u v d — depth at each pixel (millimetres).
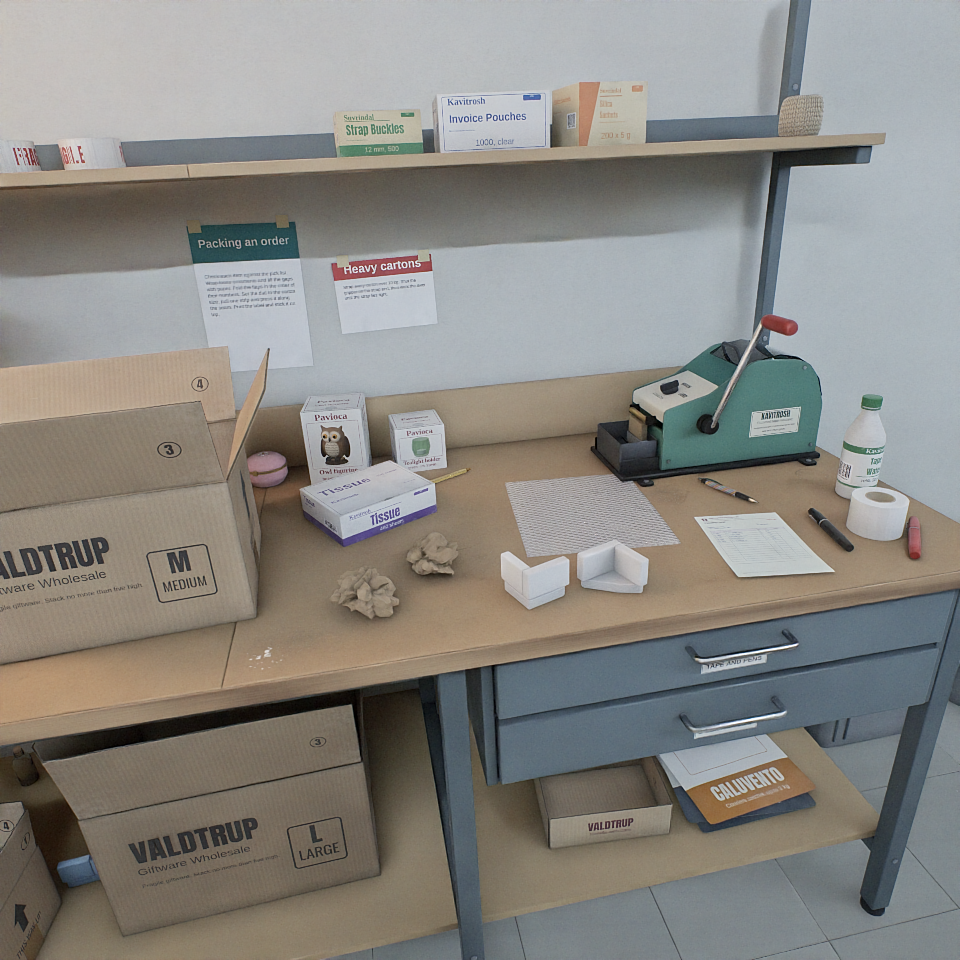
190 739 1098
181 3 1214
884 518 1113
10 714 846
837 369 1756
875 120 1527
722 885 1514
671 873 1334
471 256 1476
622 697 1049
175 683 885
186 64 1250
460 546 1179
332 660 912
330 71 1297
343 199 1386
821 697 1132
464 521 1264
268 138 1264
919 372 1807
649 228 1526
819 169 1546
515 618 979
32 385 1125
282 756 1176
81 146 1088
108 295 1373
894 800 1324
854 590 1011
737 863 1354
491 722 1034
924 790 1715
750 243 1583
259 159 1275
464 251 1470
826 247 1622
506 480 1425
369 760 1631
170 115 1276
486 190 1431
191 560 950
